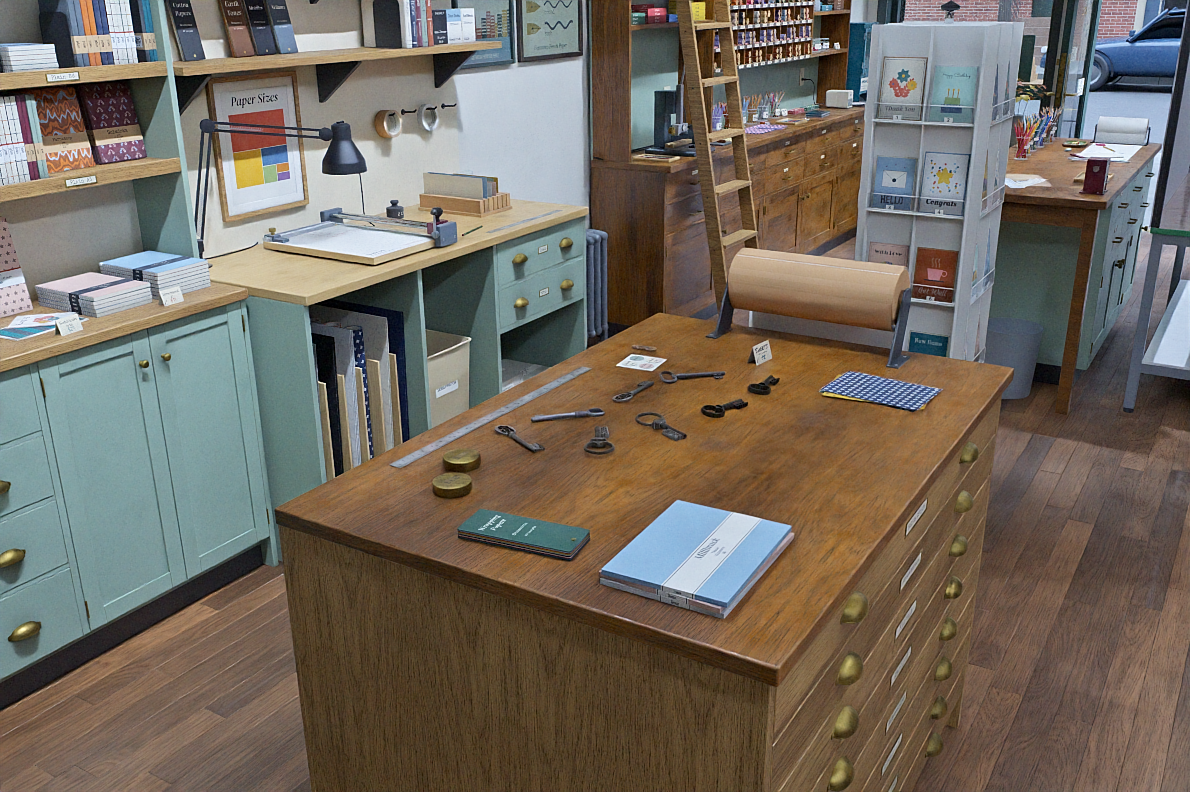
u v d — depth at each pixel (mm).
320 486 1849
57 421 2733
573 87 5183
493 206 4132
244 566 3422
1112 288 5147
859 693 1774
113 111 3064
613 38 5122
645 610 1472
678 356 2471
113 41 2899
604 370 2387
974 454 2136
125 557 2985
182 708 2792
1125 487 3941
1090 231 4327
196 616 3201
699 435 2039
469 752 1727
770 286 2514
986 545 3548
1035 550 3514
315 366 3272
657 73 5771
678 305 5585
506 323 3942
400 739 1810
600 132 5312
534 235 3994
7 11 2848
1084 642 3024
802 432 2047
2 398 2600
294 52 3603
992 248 3285
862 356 2457
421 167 4317
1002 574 3374
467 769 1742
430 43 3904
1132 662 2933
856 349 2504
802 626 1431
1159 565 3415
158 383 2968
